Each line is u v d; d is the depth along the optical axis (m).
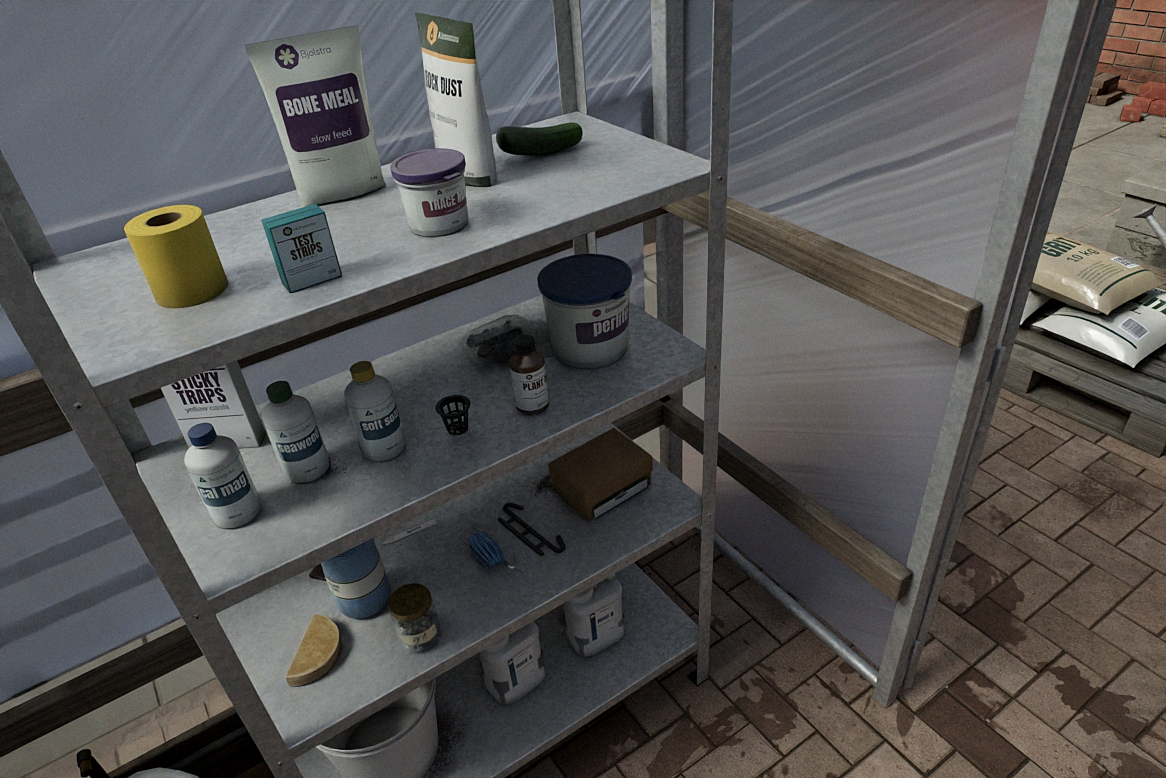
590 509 1.630
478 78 1.139
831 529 1.756
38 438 1.305
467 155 1.206
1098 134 4.821
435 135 1.236
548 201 1.167
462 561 1.587
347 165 1.205
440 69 1.167
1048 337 2.912
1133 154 4.535
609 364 1.442
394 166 1.067
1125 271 2.761
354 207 1.207
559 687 1.829
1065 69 1.046
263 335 0.936
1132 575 2.173
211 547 1.142
